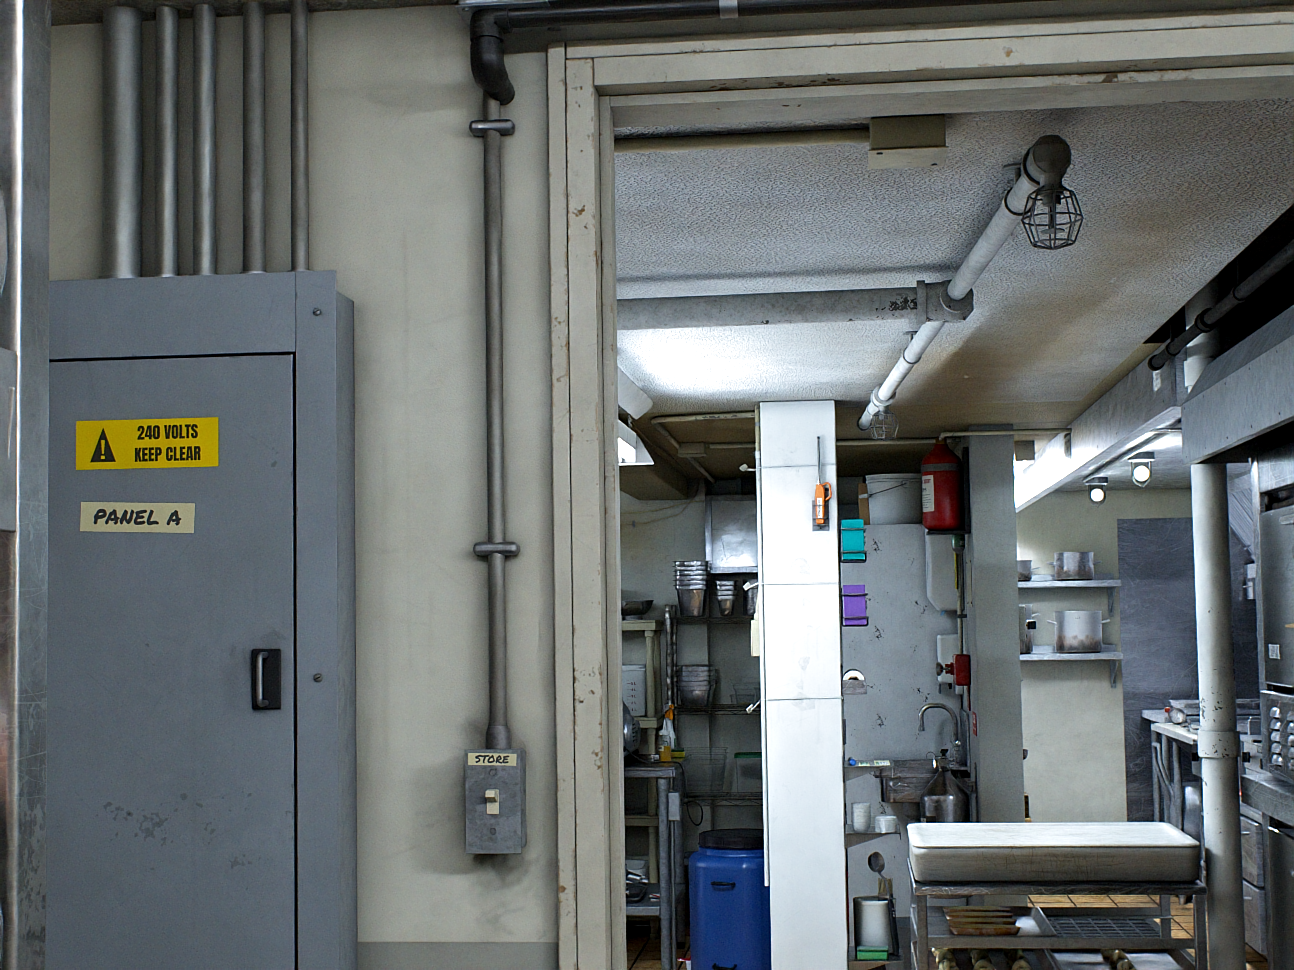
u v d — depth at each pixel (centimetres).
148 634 190.9
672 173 283.1
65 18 206.7
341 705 194.3
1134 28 194.5
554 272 199.5
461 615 199.5
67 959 189.5
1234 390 385.3
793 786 574.1
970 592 684.6
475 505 200.1
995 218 292.4
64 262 207.1
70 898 189.9
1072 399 591.6
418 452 201.2
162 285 193.4
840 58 197.7
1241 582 1002.8
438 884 197.8
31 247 77.7
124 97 202.3
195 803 189.1
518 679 198.4
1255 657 999.4
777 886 572.5
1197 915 434.8
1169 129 261.9
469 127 200.9
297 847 187.9
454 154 203.0
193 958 188.1
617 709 199.8
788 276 370.2
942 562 725.8
